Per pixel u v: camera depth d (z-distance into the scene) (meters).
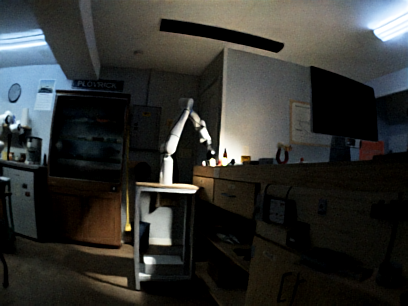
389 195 0.524
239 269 2.242
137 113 3.331
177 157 3.524
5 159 2.651
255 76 2.808
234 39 2.407
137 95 3.442
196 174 2.423
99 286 1.757
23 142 2.941
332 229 0.737
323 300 0.651
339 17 1.783
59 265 1.942
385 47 1.984
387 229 0.501
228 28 2.325
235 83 2.735
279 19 2.056
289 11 1.897
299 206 0.934
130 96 3.127
